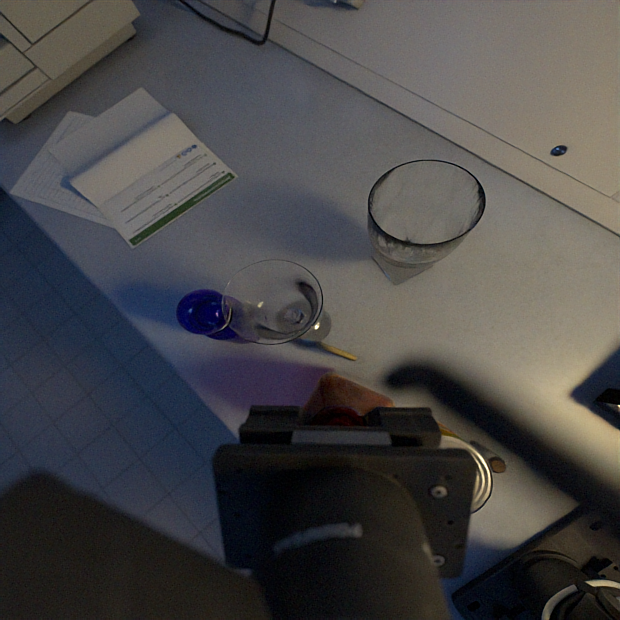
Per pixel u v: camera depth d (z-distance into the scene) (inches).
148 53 23.81
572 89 14.77
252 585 2.73
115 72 23.84
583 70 14.36
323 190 18.91
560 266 15.94
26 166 22.88
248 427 5.70
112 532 2.34
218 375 17.15
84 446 53.44
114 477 51.48
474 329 15.82
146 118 22.06
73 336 58.74
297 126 20.27
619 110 14.19
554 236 16.33
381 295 16.90
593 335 14.99
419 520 4.69
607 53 13.78
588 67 14.24
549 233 16.40
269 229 18.81
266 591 3.49
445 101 17.71
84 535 2.18
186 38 23.61
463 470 4.86
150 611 2.00
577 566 12.53
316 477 4.80
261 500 5.25
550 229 16.44
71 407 55.45
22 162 23.03
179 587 2.24
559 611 9.80
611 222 15.75
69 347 58.32
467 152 18.14
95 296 60.10
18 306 62.10
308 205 18.81
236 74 22.06
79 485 51.99
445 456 4.86
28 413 56.37
